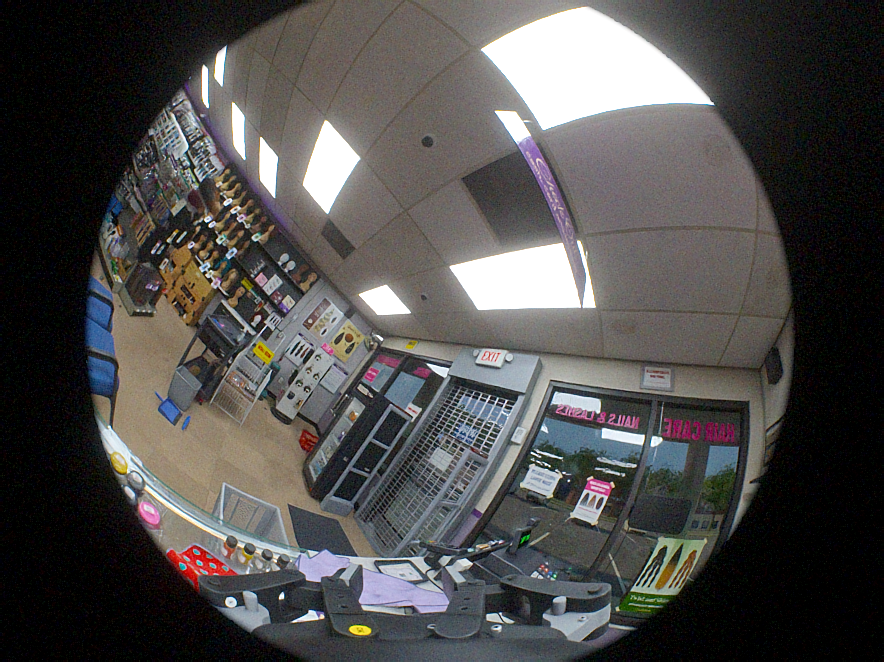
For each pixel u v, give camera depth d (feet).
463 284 6.617
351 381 14.280
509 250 4.650
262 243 9.810
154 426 1.372
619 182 2.054
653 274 2.714
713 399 2.030
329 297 13.650
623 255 2.969
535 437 5.399
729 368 1.858
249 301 9.898
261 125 3.808
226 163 6.575
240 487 2.929
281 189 7.249
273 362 10.720
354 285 11.689
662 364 3.772
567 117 1.727
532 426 5.519
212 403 4.702
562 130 1.959
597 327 4.704
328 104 2.911
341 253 9.416
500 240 4.579
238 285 9.280
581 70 0.891
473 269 5.850
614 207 2.444
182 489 1.150
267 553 0.529
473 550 2.335
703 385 2.450
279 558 0.573
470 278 6.219
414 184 4.424
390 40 1.247
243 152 5.636
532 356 6.548
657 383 3.619
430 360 10.703
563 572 1.469
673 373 3.352
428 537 4.180
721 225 0.951
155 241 2.128
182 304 5.888
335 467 5.821
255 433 5.995
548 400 5.799
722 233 1.006
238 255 8.474
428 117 2.784
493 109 2.203
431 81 2.043
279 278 11.159
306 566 0.751
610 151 1.757
